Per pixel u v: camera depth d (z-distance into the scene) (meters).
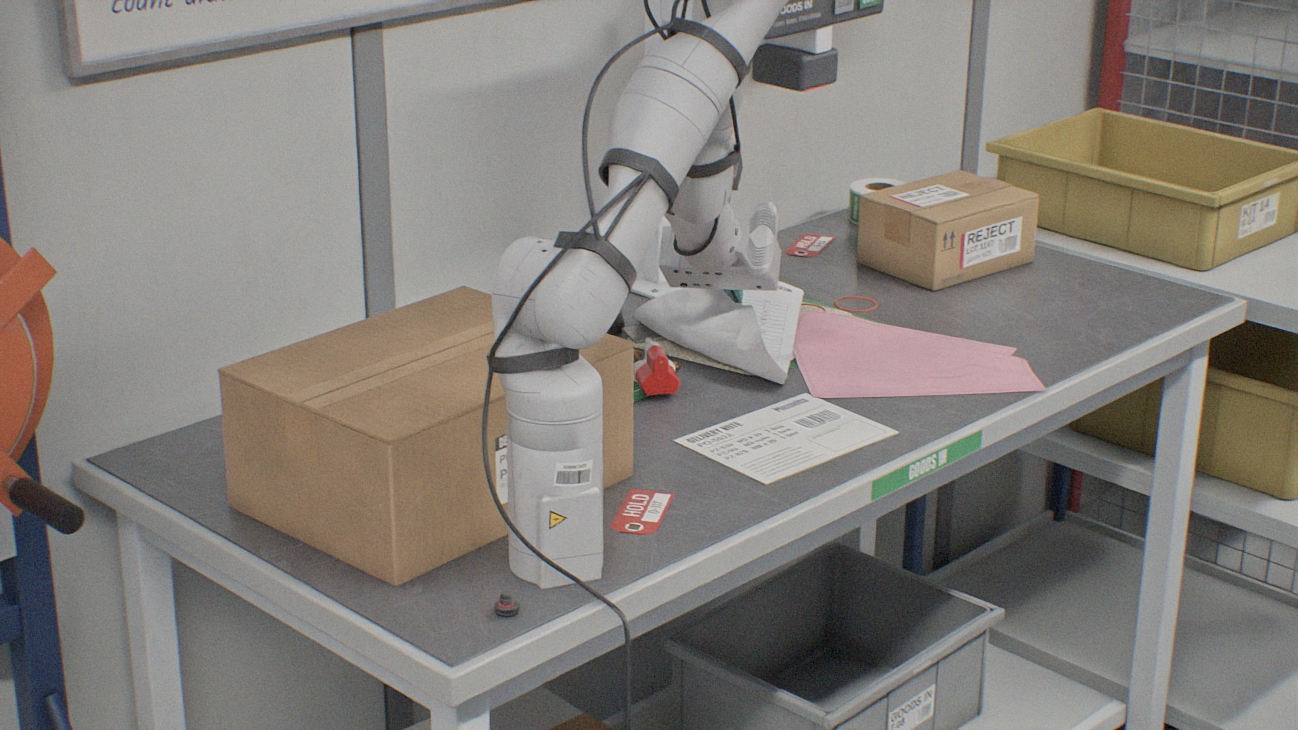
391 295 2.471
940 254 2.677
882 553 3.435
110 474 2.149
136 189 2.175
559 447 1.864
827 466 2.173
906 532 3.321
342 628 1.873
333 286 2.406
